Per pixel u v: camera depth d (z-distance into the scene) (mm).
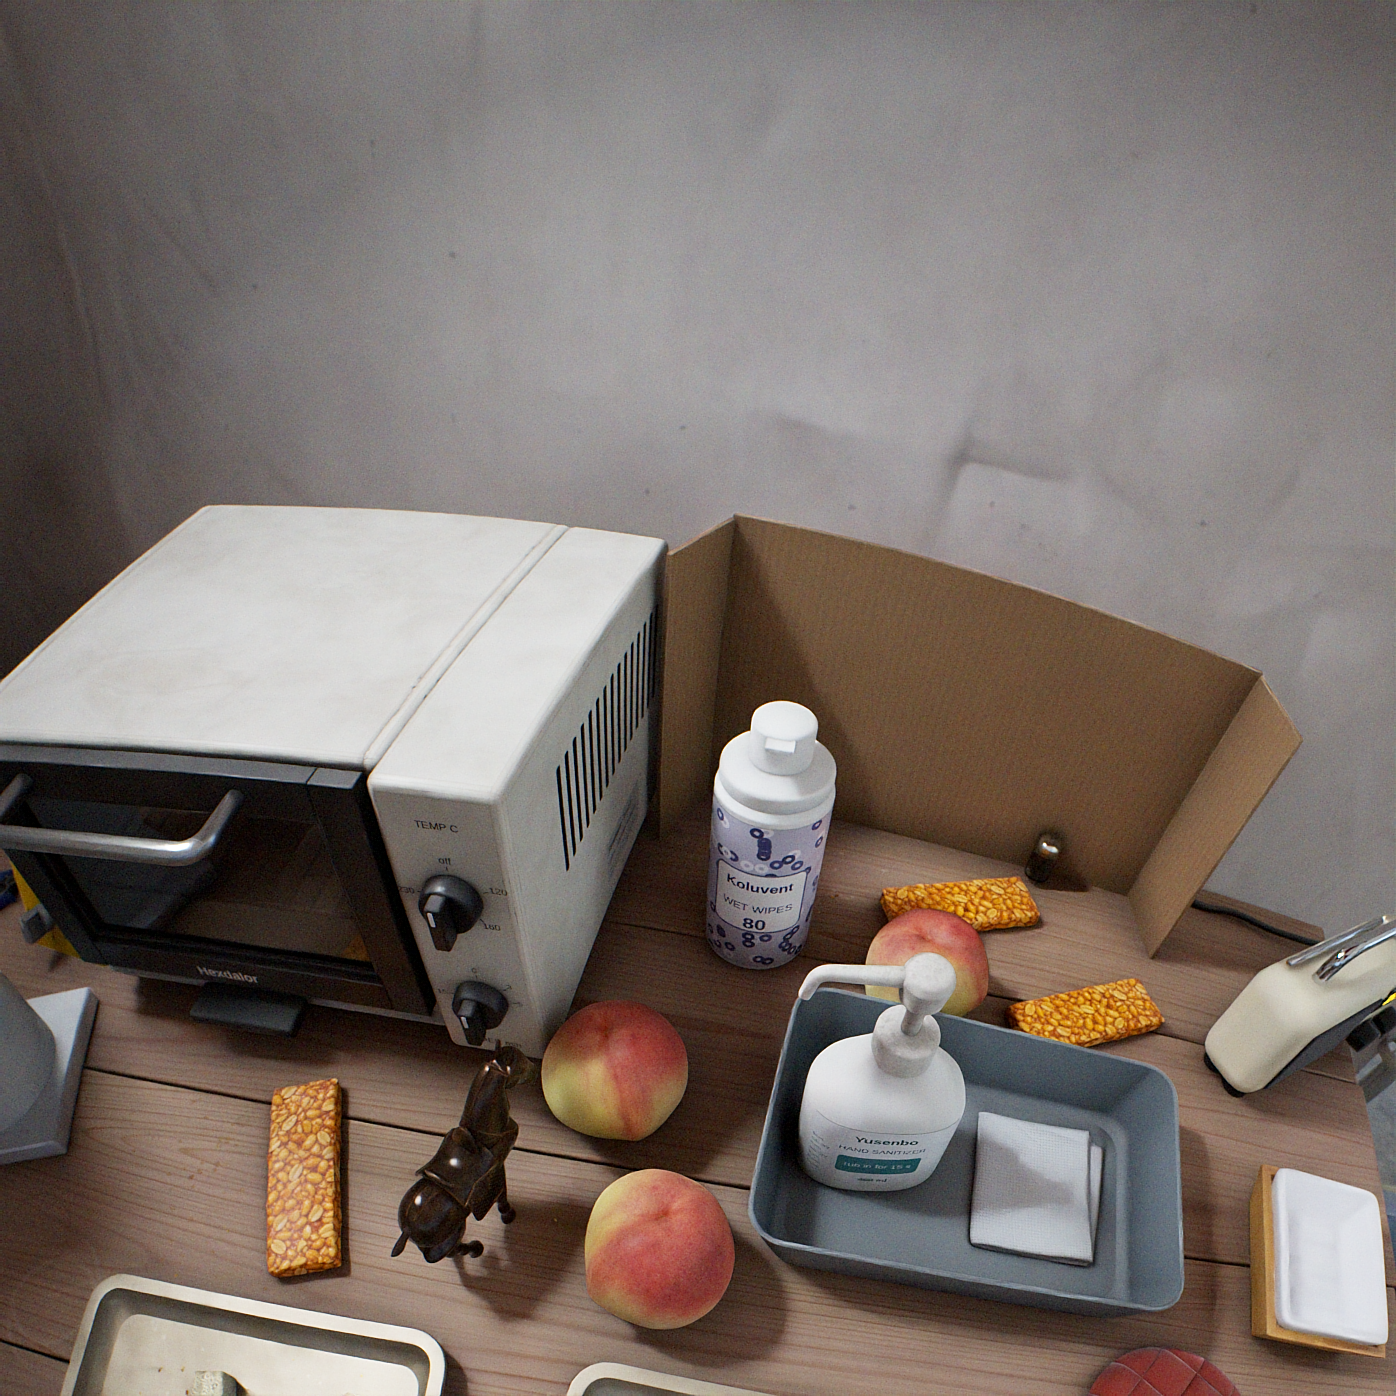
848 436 504
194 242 290
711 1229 423
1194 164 335
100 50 179
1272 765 532
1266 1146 648
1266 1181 585
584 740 395
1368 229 351
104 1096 390
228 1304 363
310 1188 408
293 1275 395
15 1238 336
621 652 411
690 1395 431
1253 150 322
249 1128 420
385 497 503
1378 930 572
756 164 332
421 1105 464
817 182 349
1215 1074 665
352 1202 426
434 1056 480
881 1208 526
